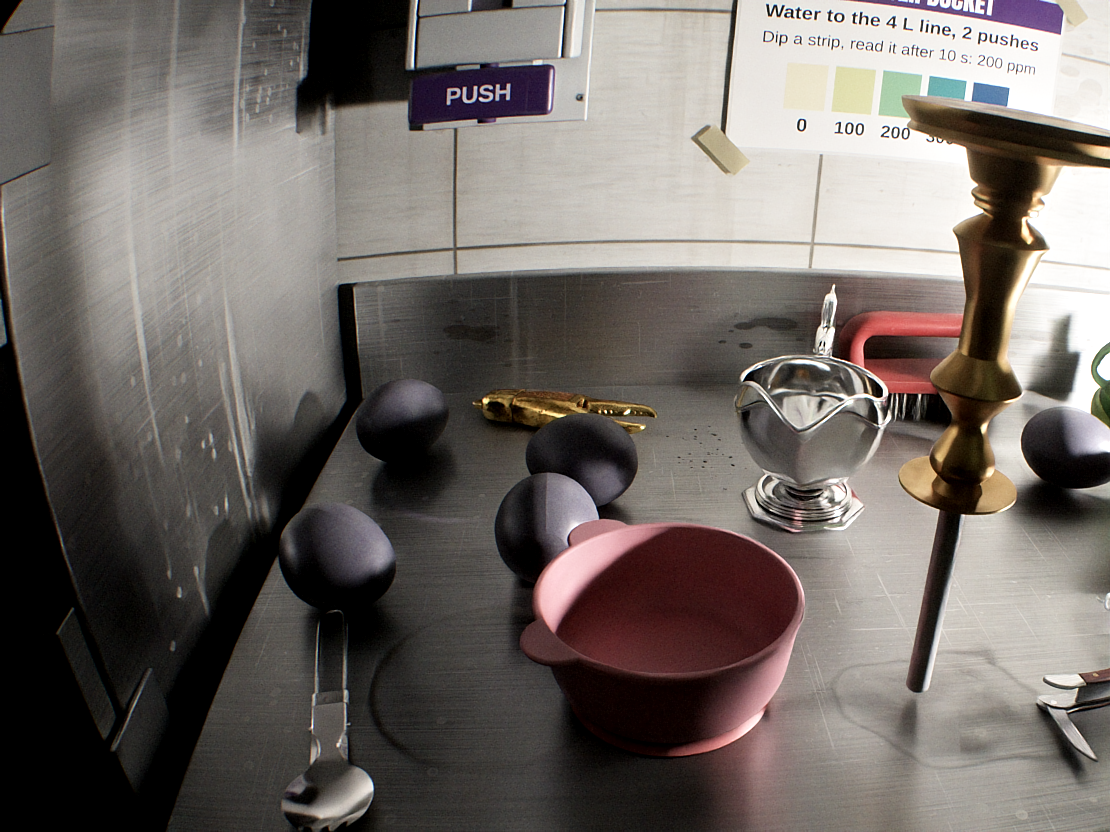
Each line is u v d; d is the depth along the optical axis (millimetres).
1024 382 828
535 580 470
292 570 416
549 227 678
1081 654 489
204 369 399
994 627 503
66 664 258
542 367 721
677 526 453
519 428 660
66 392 252
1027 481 664
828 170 703
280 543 424
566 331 710
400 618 453
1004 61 671
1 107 155
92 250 257
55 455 247
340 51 544
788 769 397
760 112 661
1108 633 509
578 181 663
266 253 475
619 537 445
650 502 583
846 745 414
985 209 314
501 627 458
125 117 257
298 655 415
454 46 486
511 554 459
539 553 455
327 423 643
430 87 477
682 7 600
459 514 548
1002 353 345
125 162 269
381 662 421
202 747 347
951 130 280
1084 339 815
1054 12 651
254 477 486
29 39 157
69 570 262
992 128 269
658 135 657
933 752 415
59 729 272
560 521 458
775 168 694
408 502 555
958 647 485
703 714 374
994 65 672
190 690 379
